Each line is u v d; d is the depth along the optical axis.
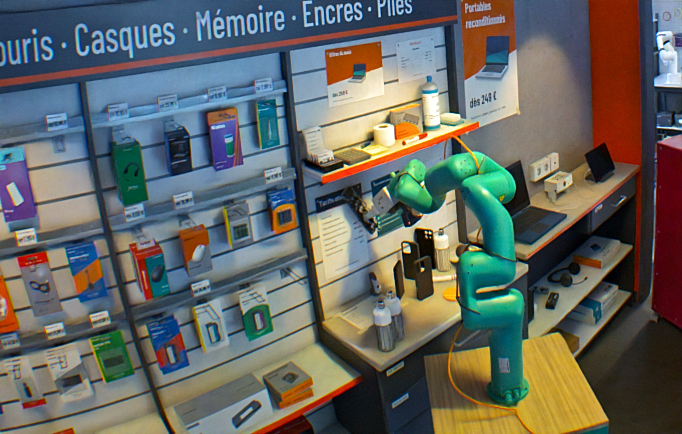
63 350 0.978
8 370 0.814
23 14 1.005
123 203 1.162
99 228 1.158
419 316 1.744
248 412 1.247
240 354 1.479
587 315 2.839
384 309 1.552
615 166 3.089
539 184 2.862
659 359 2.527
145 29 1.283
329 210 1.808
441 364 1.460
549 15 2.954
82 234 1.112
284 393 1.350
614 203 2.826
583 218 2.644
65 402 0.972
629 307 3.089
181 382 1.297
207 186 1.464
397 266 1.855
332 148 1.835
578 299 2.577
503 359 1.278
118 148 1.154
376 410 1.522
